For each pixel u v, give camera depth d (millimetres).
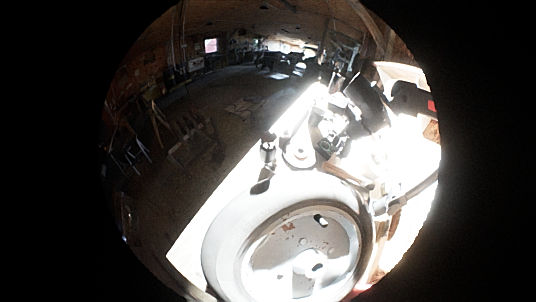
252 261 101
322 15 797
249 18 1753
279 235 141
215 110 1878
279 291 59
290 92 2745
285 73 4366
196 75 3913
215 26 2024
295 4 636
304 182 171
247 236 112
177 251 97
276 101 2281
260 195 152
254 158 293
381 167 253
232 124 1658
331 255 109
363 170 278
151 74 1651
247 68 4515
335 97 205
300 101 547
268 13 1332
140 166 875
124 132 1162
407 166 179
